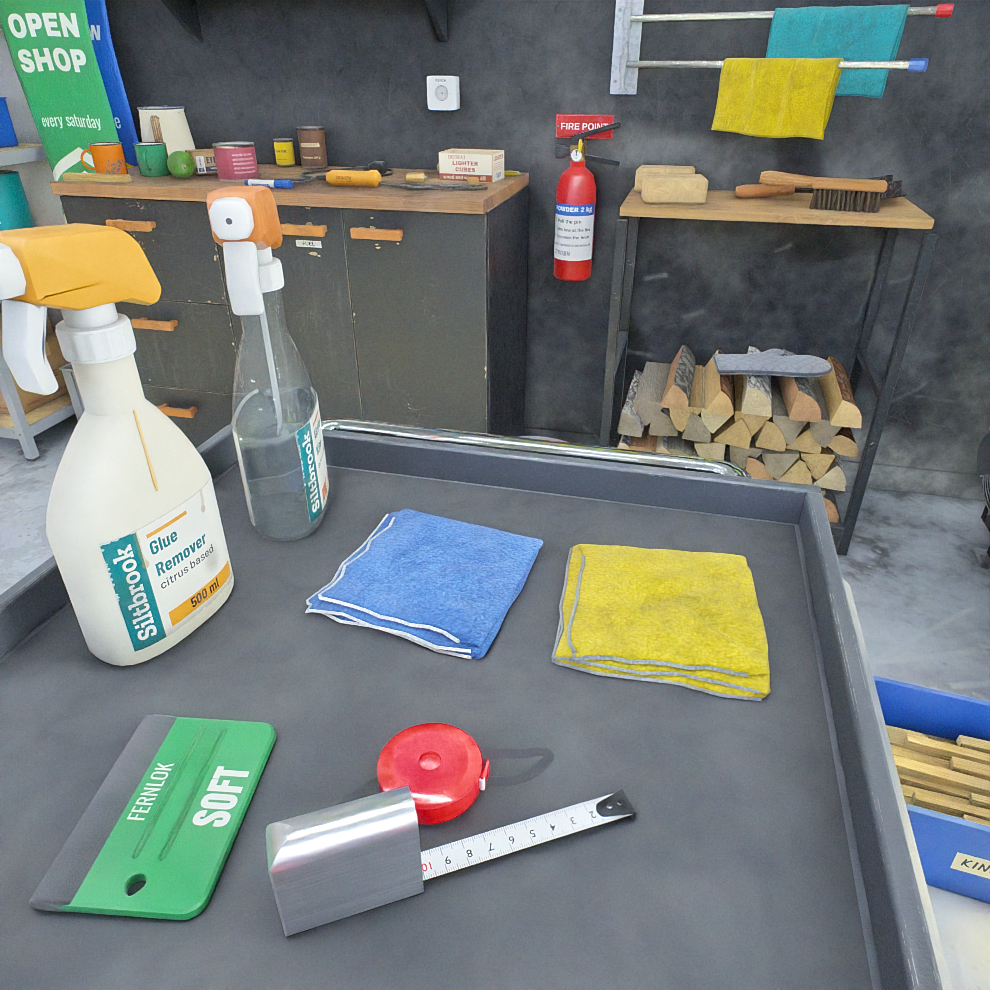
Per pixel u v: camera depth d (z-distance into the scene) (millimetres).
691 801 358
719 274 2166
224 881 323
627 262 2151
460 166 1957
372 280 1906
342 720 402
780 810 353
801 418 1895
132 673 433
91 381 385
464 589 485
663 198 1819
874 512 2240
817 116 1674
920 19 1772
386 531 545
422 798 342
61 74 2195
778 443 1961
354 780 368
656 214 1794
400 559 516
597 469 593
